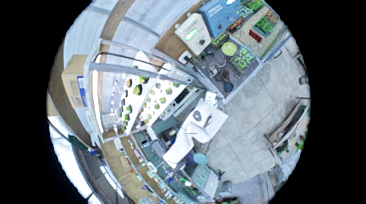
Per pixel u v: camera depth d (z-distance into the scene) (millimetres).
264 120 956
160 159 1479
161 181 1109
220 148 1563
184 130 517
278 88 688
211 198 826
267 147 830
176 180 1318
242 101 1256
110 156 932
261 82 954
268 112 894
